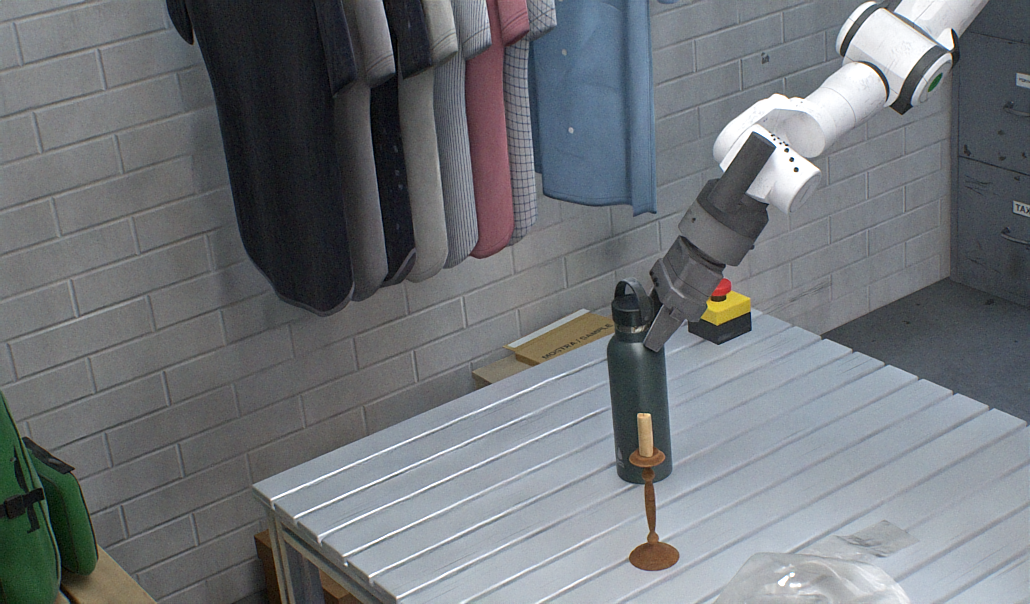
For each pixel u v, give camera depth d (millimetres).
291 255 2663
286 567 2253
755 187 1990
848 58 2136
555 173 3018
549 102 2969
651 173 2781
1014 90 3972
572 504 2114
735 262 2030
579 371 2445
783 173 1975
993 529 1977
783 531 2014
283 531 2220
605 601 1918
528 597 1939
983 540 1958
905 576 1919
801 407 2286
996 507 2018
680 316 2042
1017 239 4051
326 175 2480
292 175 2576
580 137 2946
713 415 2291
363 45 2386
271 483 2233
